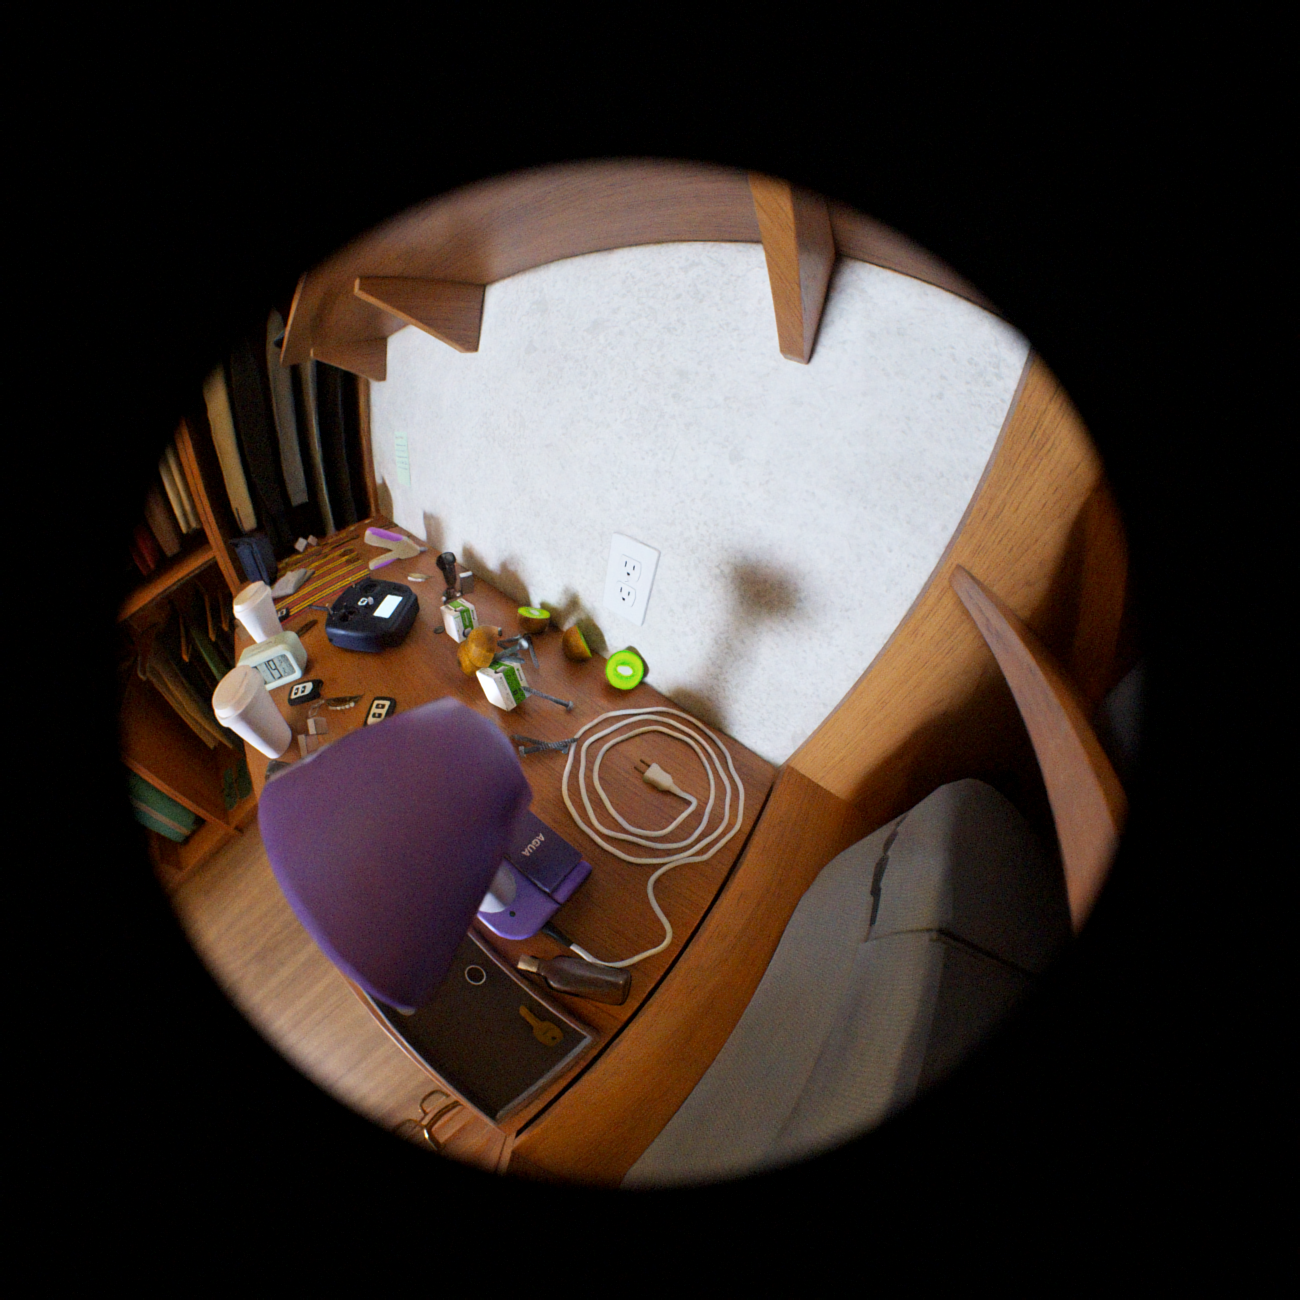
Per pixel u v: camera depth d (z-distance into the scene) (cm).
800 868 30.2
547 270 19.6
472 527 56.9
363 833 6.9
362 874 6.2
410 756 9.1
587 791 37.6
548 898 23.3
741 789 40.2
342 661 42.4
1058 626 12.0
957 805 14.9
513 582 58.2
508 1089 12.1
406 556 65.5
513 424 37.9
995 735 20.0
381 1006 14.0
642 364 24.8
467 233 9.7
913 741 27.3
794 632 33.0
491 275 20.2
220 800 61.5
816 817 35.0
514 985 20.5
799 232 5.2
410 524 73.9
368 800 7.5
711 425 25.7
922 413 14.0
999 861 11.2
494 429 40.2
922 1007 5.7
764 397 21.3
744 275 13.7
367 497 82.4
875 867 16.7
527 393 33.6
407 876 7.0
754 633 36.1
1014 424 8.2
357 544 68.3
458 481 52.0
